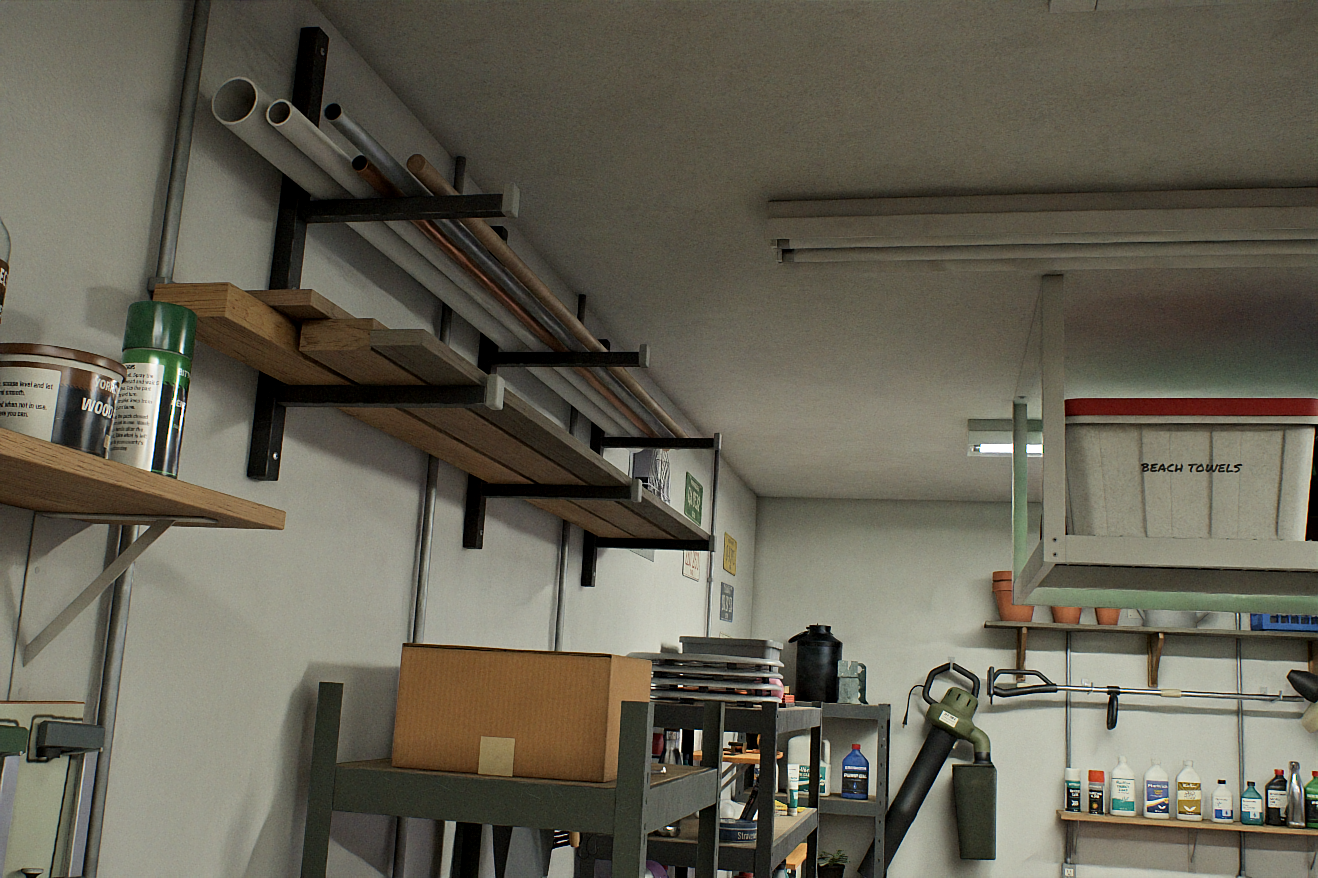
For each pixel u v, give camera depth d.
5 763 1.141
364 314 1.925
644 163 2.237
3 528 1.183
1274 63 1.761
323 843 1.679
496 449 1.995
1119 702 5.458
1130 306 2.867
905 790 5.413
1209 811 5.294
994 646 5.618
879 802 5.195
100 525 1.323
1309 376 3.358
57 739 1.205
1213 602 3.577
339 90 1.835
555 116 2.070
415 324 2.112
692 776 1.927
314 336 1.440
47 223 1.237
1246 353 3.181
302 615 1.748
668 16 1.739
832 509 5.897
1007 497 5.598
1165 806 5.195
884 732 5.246
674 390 3.937
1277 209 2.140
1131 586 3.080
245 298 1.353
